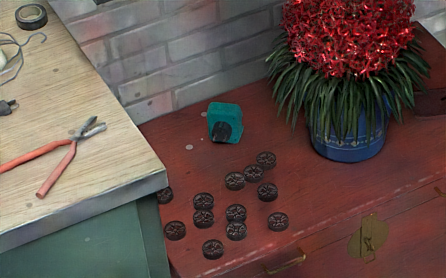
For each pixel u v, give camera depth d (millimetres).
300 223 2265
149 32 2413
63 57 1963
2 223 1716
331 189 2325
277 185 2331
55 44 1985
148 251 1952
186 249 2219
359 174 2353
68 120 1862
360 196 2313
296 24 2118
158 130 2433
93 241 1841
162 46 2458
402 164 2373
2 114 1860
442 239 2528
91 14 2311
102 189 1764
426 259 2547
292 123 2242
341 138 2309
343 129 2205
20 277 1809
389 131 2436
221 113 2348
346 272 2420
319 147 2367
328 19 2146
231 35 2536
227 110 2352
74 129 1849
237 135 2387
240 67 2612
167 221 2266
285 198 2308
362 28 2099
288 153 2391
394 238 2430
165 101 2562
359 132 2297
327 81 2196
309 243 2287
